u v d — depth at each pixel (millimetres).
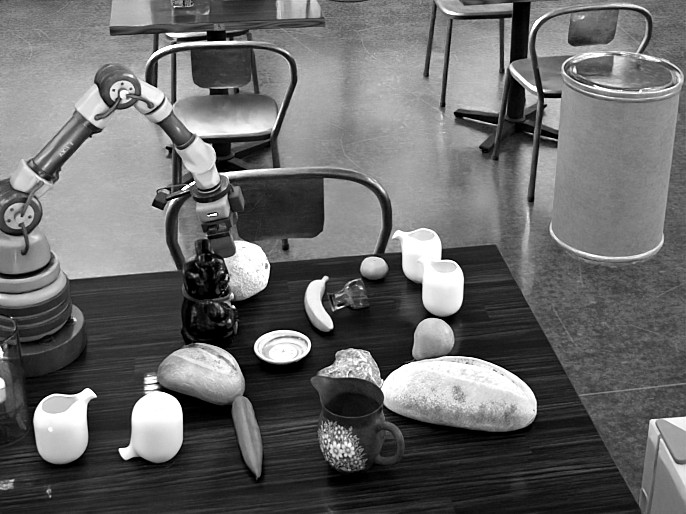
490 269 2296
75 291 2183
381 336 2070
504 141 5105
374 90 5629
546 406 1894
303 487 1702
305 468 1741
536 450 1792
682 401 3405
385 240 2618
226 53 3826
